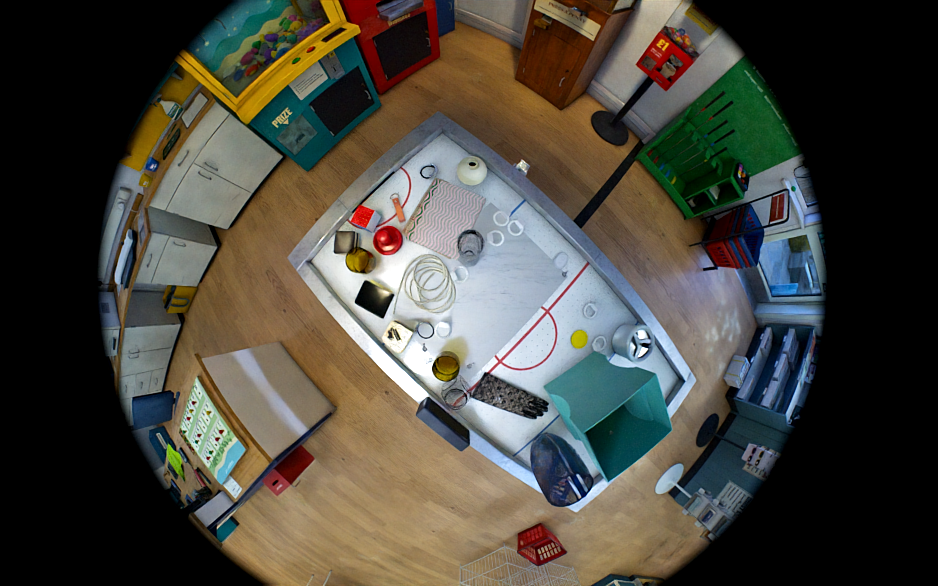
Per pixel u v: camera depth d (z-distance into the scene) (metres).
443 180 0.755
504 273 0.740
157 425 1.373
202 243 1.278
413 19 1.094
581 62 1.075
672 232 1.528
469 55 1.639
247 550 1.246
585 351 0.724
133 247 0.708
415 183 0.760
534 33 1.084
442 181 0.753
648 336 0.659
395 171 0.760
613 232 1.526
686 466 1.377
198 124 0.708
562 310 0.733
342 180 1.554
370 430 1.440
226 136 0.943
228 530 1.077
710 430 1.359
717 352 1.458
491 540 1.359
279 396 1.105
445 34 1.667
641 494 1.370
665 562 1.217
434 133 0.742
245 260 1.520
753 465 0.753
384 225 0.751
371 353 0.691
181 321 1.445
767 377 1.167
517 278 0.739
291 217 1.539
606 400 0.466
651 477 1.383
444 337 0.720
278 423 0.948
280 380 1.210
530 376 0.720
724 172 0.998
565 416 0.634
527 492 1.400
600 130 1.555
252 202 1.553
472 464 1.423
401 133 1.577
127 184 0.570
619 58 1.105
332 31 0.758
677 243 1.523
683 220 1.536
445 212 0.746
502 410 0.713
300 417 1.117
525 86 1.610
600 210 1.536
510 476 1.413
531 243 0.746
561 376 0.705
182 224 1.124
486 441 0.673
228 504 0.634
